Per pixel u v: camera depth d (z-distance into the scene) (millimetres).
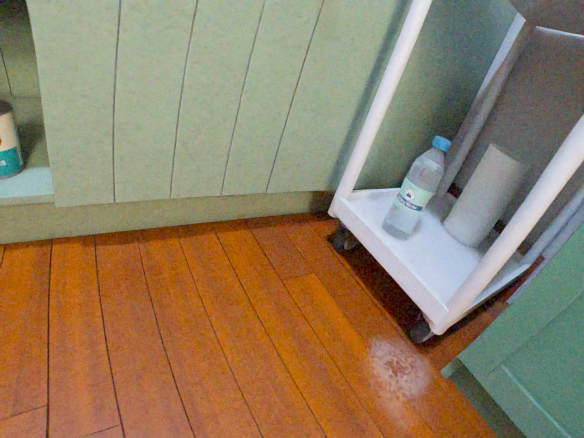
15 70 620
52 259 477
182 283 538
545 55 631
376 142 713
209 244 638
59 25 294
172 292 516
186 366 419
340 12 462
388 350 549
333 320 573
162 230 627
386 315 621
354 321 585
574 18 486
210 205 666
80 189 432
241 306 538
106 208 539
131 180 472
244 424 377
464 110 813
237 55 434
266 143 565
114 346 403
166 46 375
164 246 594
